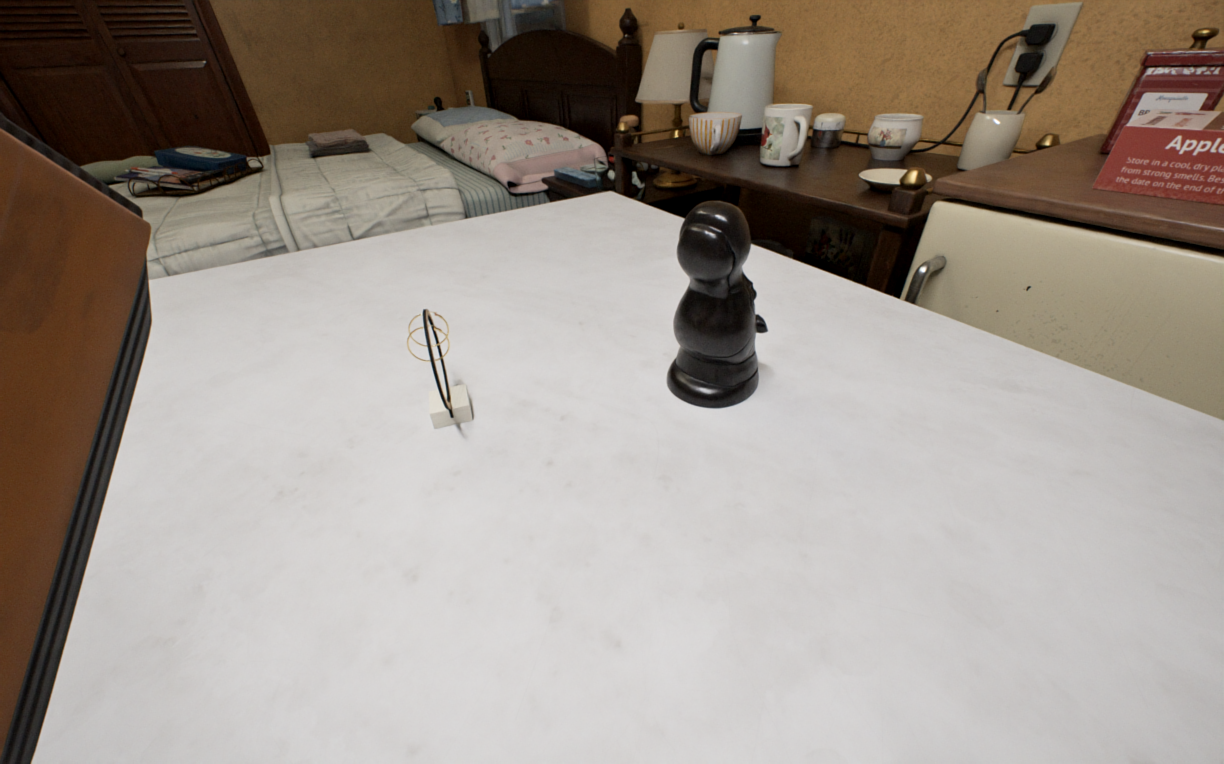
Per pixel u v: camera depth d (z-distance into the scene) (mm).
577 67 1870
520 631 234
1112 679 206
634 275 590
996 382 382
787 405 369
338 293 582
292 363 451
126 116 2631
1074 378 382
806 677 212
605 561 264
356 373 432
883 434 338
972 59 876
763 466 318
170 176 1682
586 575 257
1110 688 204
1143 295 434
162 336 508
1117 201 446
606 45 1721
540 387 402
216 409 396
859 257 1012
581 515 290
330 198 1391
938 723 196
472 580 258
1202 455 310
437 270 631
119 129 2638
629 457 330
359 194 1425
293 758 195
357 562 270
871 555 260
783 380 396
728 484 306
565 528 283
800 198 743
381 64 3086
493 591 252
